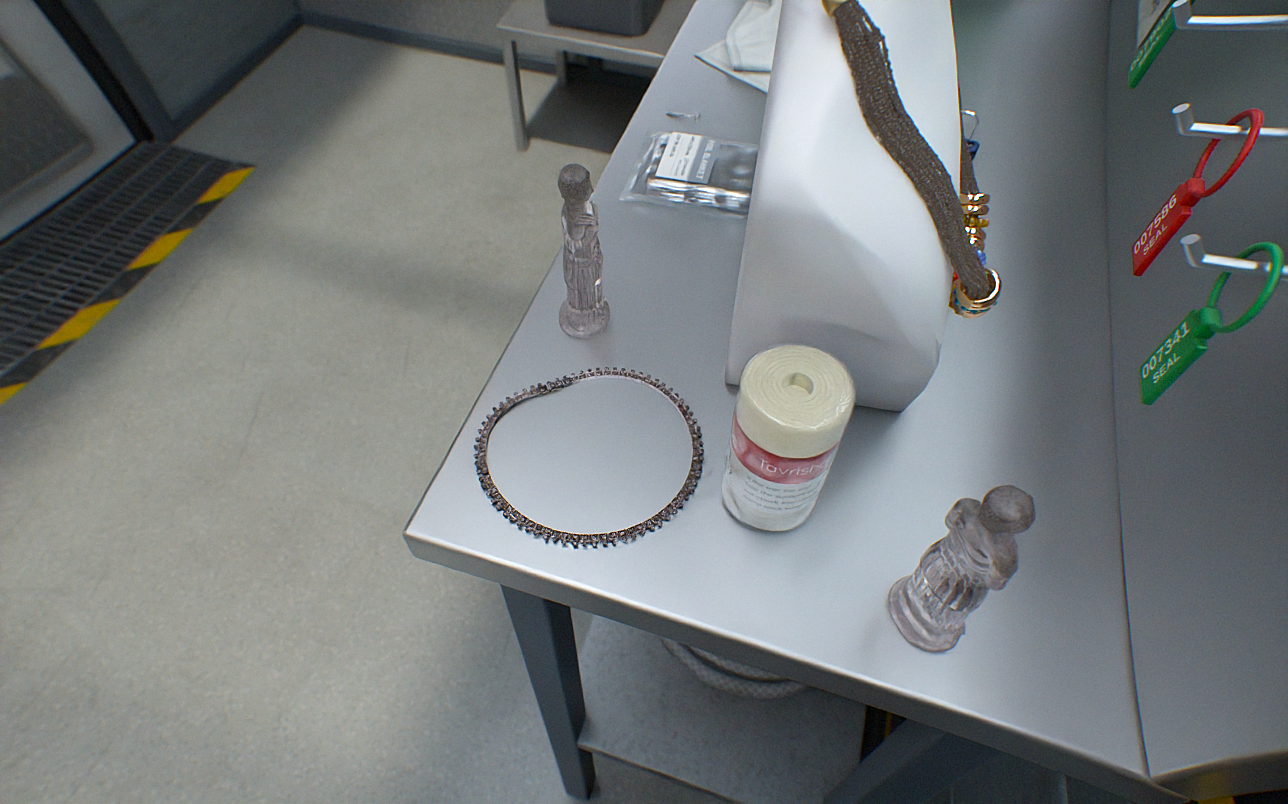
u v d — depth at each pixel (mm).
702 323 530
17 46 1776
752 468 392
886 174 330
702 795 1138
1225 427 371
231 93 2177
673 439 474
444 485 454
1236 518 347
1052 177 622
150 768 1167
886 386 452
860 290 358
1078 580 422
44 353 1624
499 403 486
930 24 331
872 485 455
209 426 1518
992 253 571
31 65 1801
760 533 437
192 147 2033
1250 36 483
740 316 430
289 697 1218
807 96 307
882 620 408
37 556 1363
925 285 355
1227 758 327
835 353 431
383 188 1945
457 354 1628
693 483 452
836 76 308
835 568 424
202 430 1513
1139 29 653
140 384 1578
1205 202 454
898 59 323
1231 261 323
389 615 1295
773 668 413
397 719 1199
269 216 1880
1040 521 442
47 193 1876
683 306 540
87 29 1828
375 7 2275
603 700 886
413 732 1188
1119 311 519
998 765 644
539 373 504
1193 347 347
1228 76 486
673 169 595
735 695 890
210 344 1641
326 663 1249
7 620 1301
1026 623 407
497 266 1784
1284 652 310
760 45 719
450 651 1259
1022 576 423
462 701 1214
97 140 1952
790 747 858
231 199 1915
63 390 1569
